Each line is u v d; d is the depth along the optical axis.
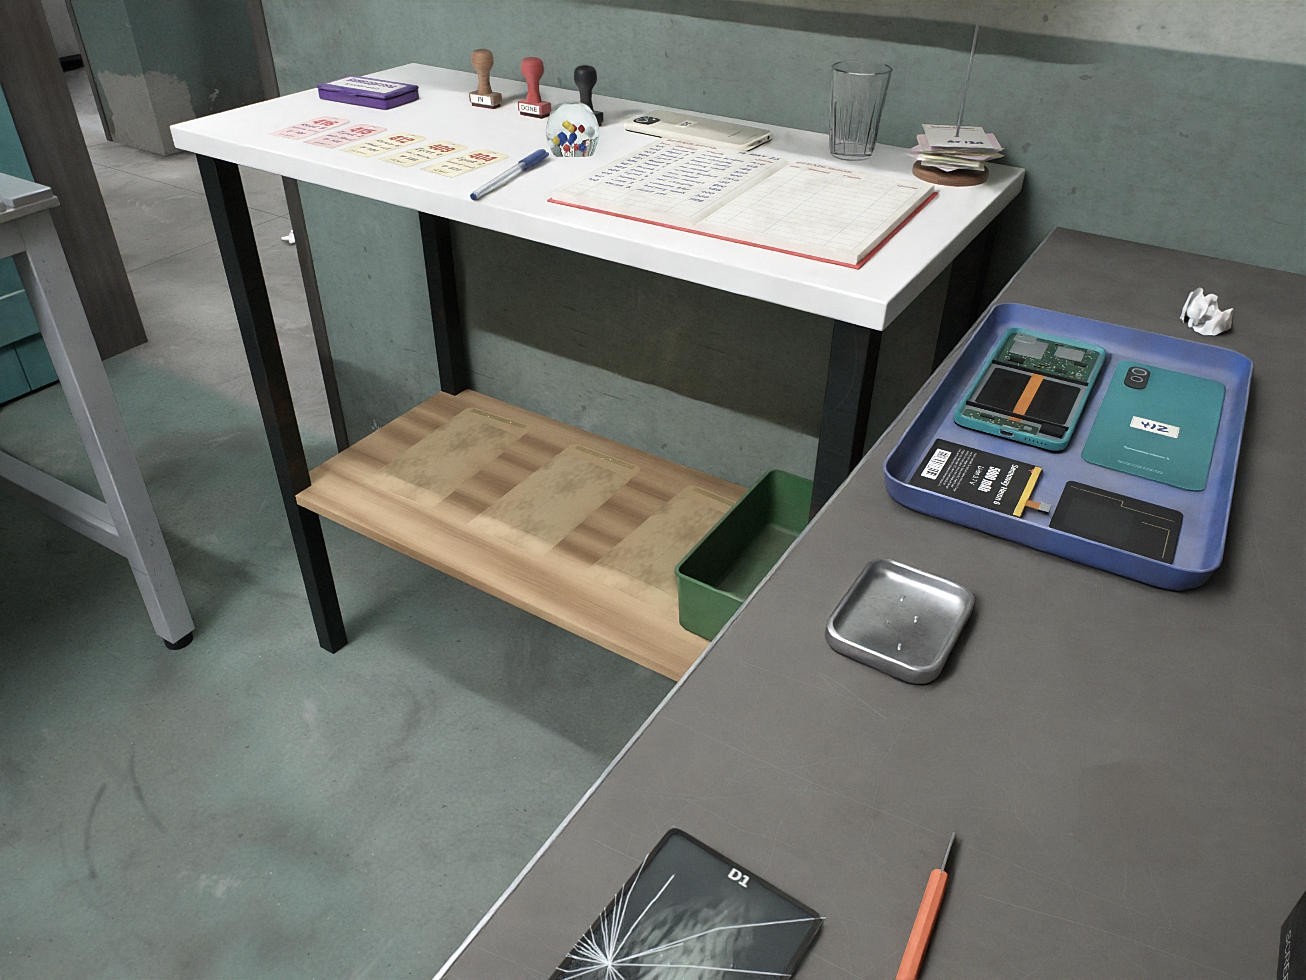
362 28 1.415
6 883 1.241
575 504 1.376
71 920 1.202
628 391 1.480
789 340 1.282
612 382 1.489
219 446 2.075
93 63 3.688
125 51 3.549
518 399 1.623
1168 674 0.489
